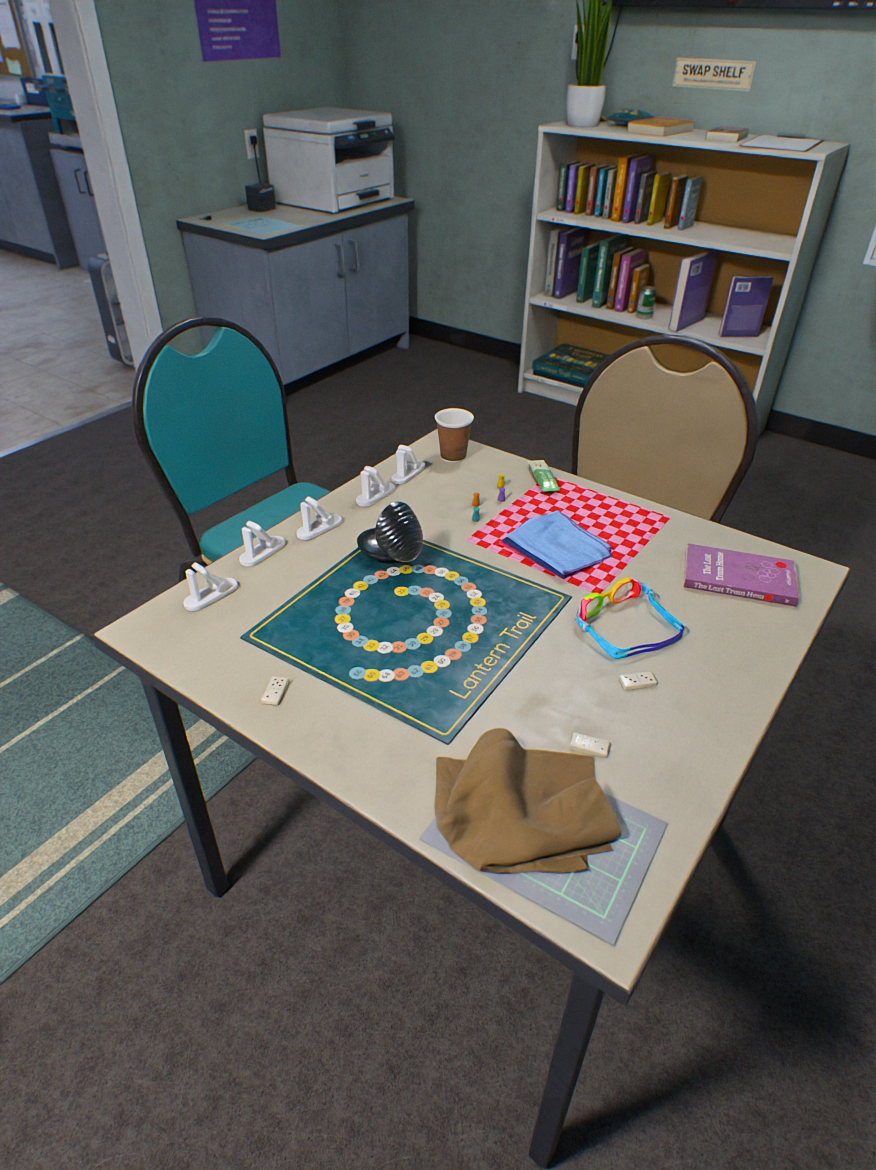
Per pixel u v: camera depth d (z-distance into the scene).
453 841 0.881
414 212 3.956
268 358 1.910
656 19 2.907
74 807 1.796
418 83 3.599
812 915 1.606
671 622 1.202
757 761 1.930
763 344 3.011
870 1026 1.433
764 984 1.493
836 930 1.581
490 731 0.984
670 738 1.019
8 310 4.619
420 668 1.117
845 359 3.092
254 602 1.240
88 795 1.823
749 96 2.851
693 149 3.036
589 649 1.157
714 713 1.056
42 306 4.684
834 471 3.128
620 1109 1.322
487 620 1.204
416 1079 1.356
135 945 1.542
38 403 3.576
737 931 1.577
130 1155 1.263
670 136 2.835
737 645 1.168
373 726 1.031
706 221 3.136
